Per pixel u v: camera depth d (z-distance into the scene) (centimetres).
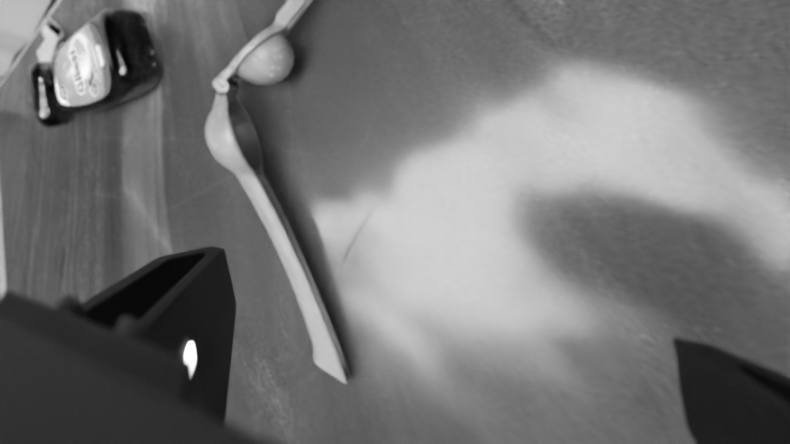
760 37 15.6
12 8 72.8
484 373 19.1
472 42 23.0
